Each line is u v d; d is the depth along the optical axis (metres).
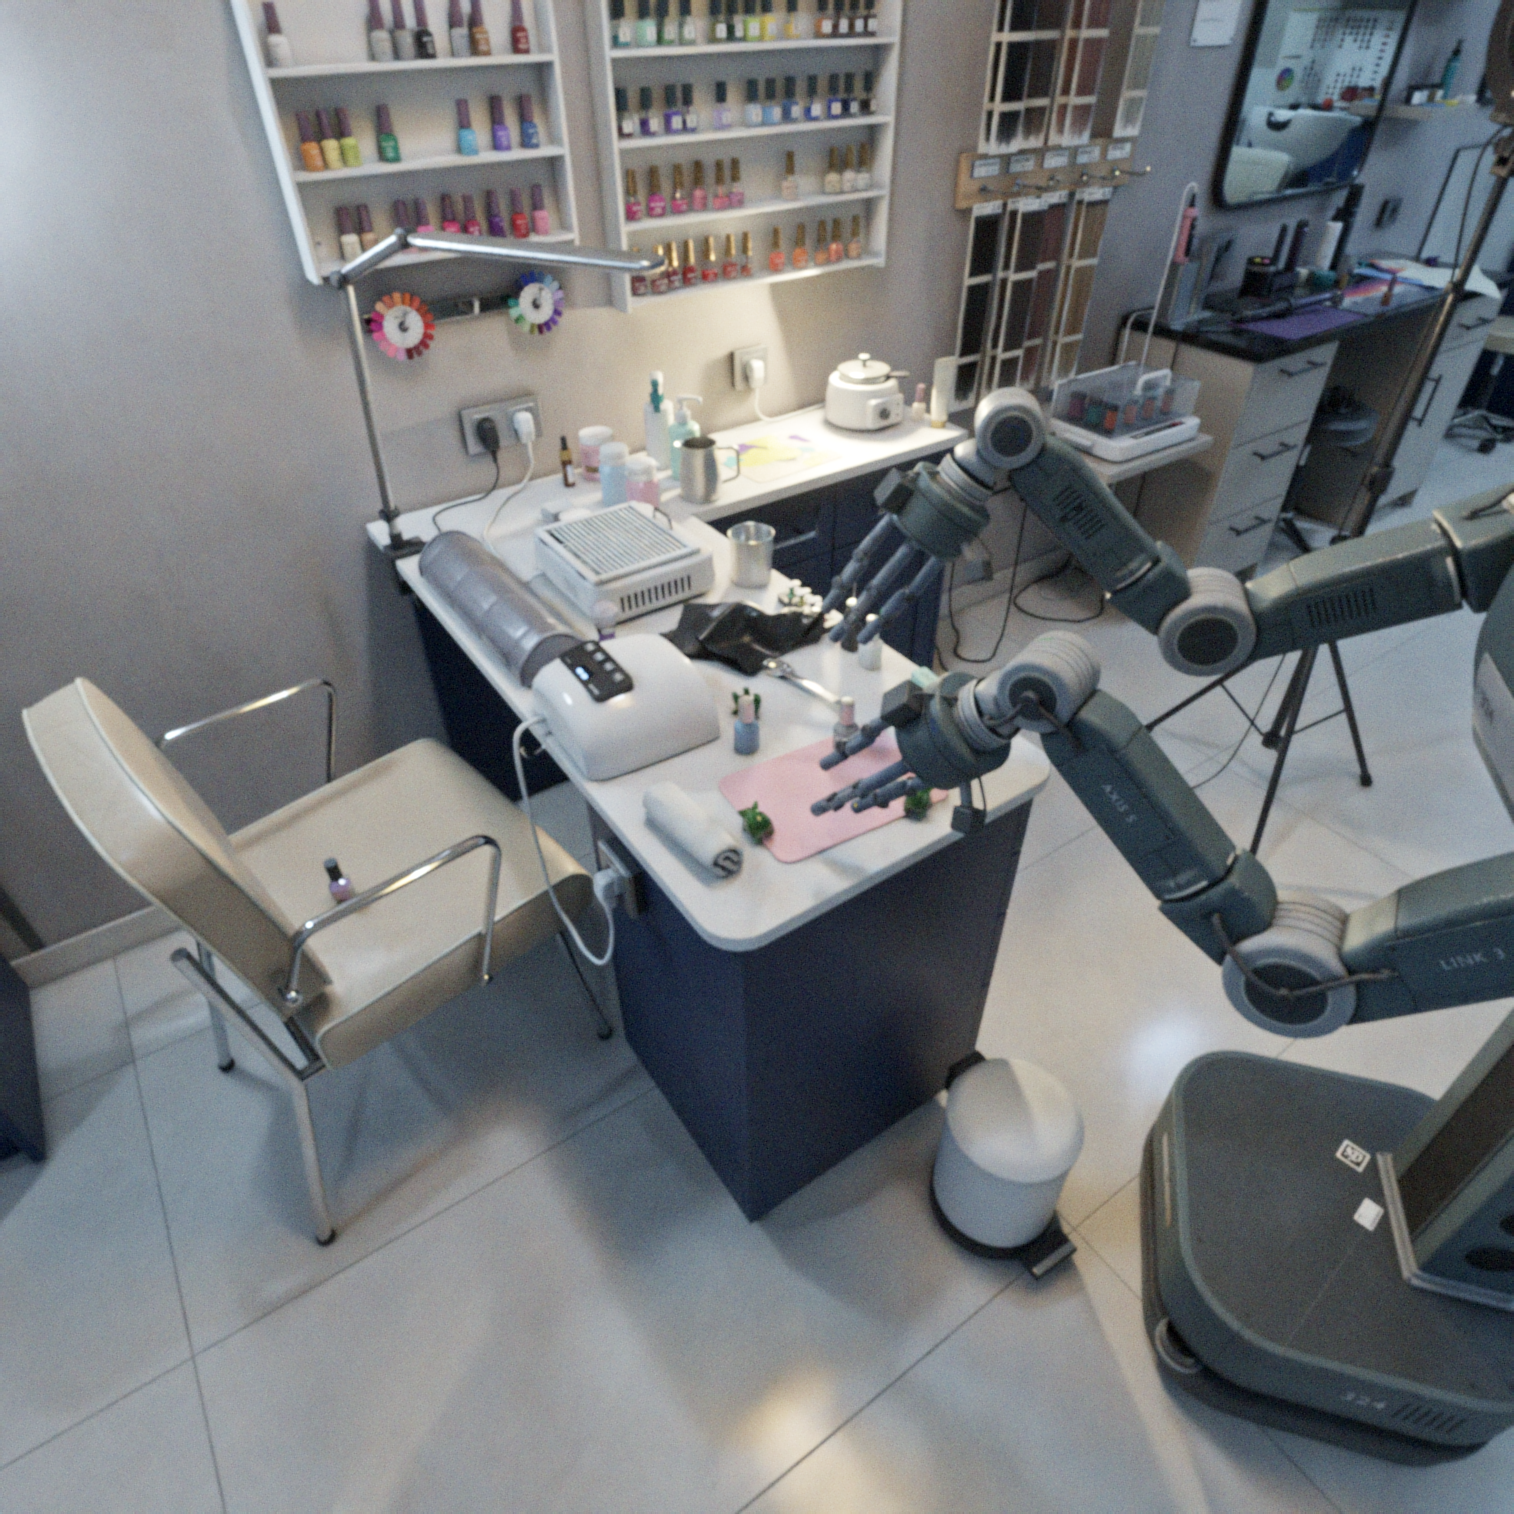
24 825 1.733
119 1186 1.576
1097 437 2.370
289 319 1.558
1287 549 3.273
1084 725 0.778
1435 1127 1.198
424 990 1.357
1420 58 2.879
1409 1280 1.180
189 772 1.859
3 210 1.295
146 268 1.418
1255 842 2.049
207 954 1.585
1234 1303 1.172
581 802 2.309
